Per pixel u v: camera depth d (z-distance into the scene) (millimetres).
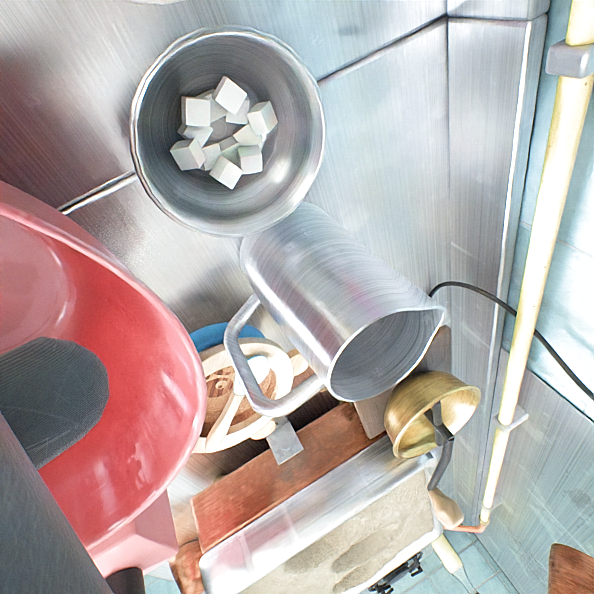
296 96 263
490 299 464
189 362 210
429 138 373
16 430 67
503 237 386
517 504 796
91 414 79
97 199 276
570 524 624
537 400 518
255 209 296
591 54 208
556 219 296
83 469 283
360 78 309
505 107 305
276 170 298
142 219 298
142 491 259
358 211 387
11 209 126
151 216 299
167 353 245
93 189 271
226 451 529
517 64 277
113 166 268
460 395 419
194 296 360
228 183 275
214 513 495
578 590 517
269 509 480
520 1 252
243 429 422
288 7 259
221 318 389
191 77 249
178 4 233
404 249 450
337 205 371
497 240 396
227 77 259
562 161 261
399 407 375
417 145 371
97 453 285
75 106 240
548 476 605
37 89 228
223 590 428
